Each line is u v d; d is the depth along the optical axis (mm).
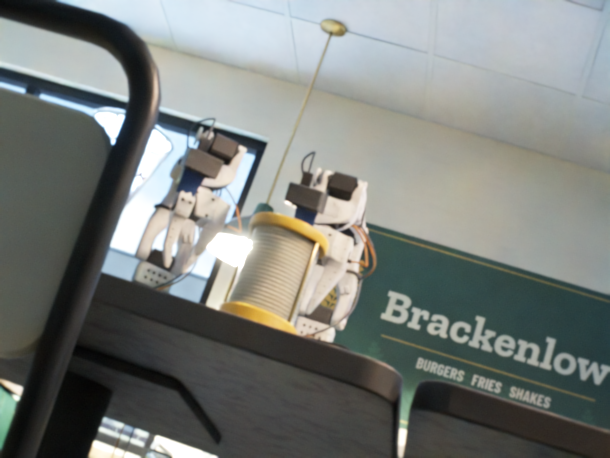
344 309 1462
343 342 4606
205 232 1340
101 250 683
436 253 4724
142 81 701
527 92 4433
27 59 5198
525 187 4817
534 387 4490
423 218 4791
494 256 4710
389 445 1086
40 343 673
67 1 5052
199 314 928
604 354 4521
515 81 4388
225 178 1360
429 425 940
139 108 697
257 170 4972
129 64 705
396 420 1010
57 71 5163
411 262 4716
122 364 1155
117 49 709
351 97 5000
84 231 683
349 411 997
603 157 4703
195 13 4762
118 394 1306
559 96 4375
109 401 1300
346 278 1478
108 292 940
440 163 4880
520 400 4474
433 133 4935
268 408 1120
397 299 4660
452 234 4757
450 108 4779
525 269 4681
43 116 707
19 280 688
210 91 5075
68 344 673
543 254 4701
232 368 996
